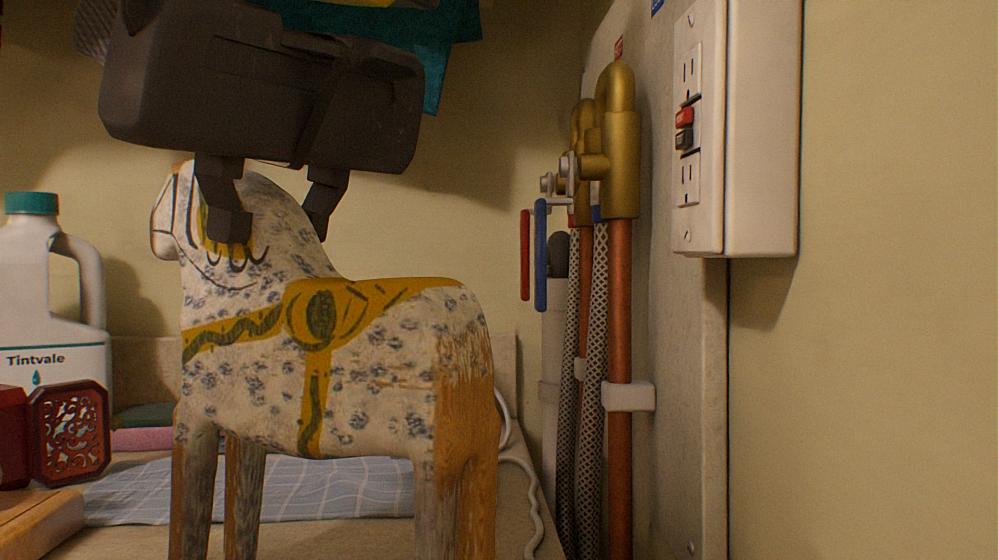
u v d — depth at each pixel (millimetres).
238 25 403
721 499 448
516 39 980
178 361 969
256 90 421
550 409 808
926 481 261
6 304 810
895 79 278
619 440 549
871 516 296
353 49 471
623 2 653
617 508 552
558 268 806
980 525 235
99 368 851
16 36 969
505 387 978
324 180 498
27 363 819
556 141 986
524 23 979
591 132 590
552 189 674
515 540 569
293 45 429
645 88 576
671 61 506
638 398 544
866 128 298
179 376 970
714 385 445
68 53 971
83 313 878
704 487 448
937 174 254
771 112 350
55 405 706
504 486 699
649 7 565
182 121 389
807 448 349
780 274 376
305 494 677
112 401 877
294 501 660
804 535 353
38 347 823
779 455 379
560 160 544
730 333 444
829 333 327
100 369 852
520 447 838
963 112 241
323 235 500
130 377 969
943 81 251
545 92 983
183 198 479
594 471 611
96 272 879
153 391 970
